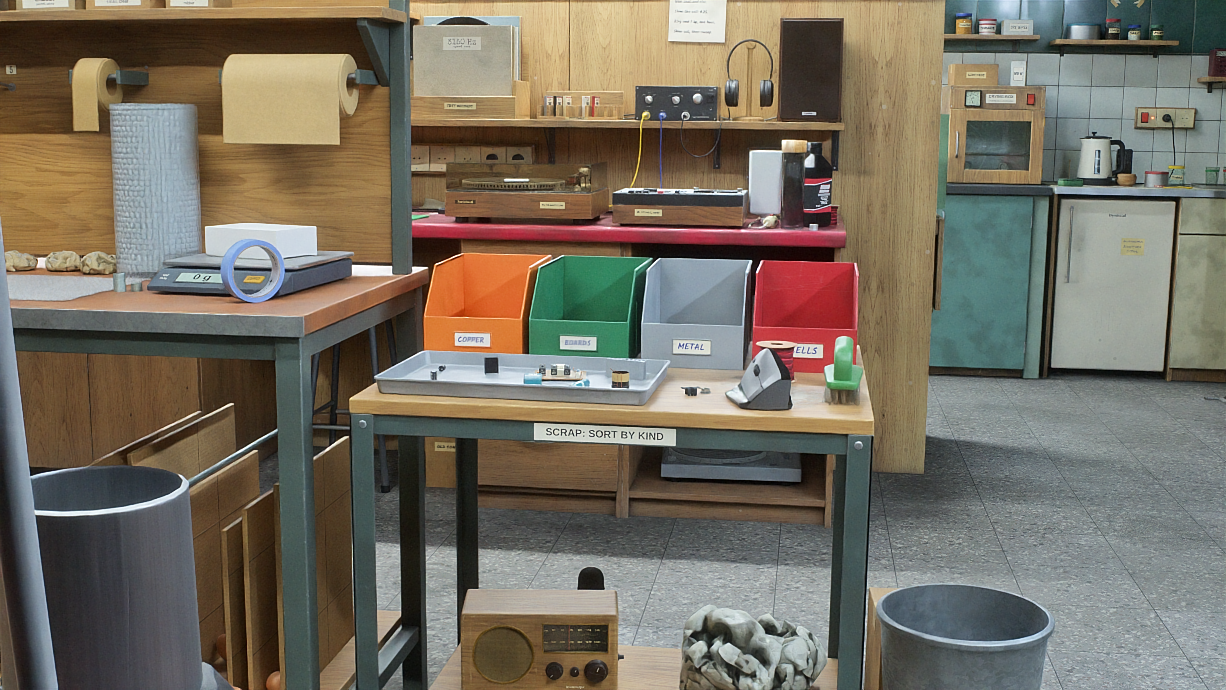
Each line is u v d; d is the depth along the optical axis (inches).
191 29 96.68
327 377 187.27
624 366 83.50
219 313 77.74
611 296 99.16
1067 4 253.76
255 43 96.15
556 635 93.26
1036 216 238.70
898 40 169.14
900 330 174.77
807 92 162.79
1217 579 136.67
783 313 97.54
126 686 9.72
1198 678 112.10
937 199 181.09
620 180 177.04
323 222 97.50
